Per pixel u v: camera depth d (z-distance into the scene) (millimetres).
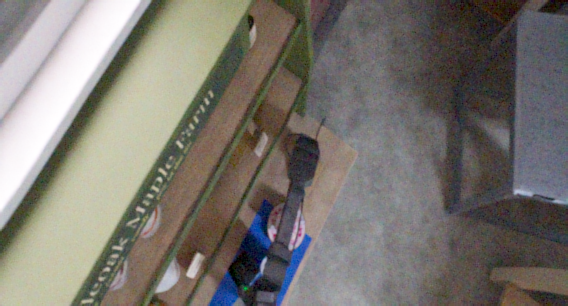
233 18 636
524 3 2379
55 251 551
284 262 891
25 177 535
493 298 2179
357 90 2491
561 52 1672
